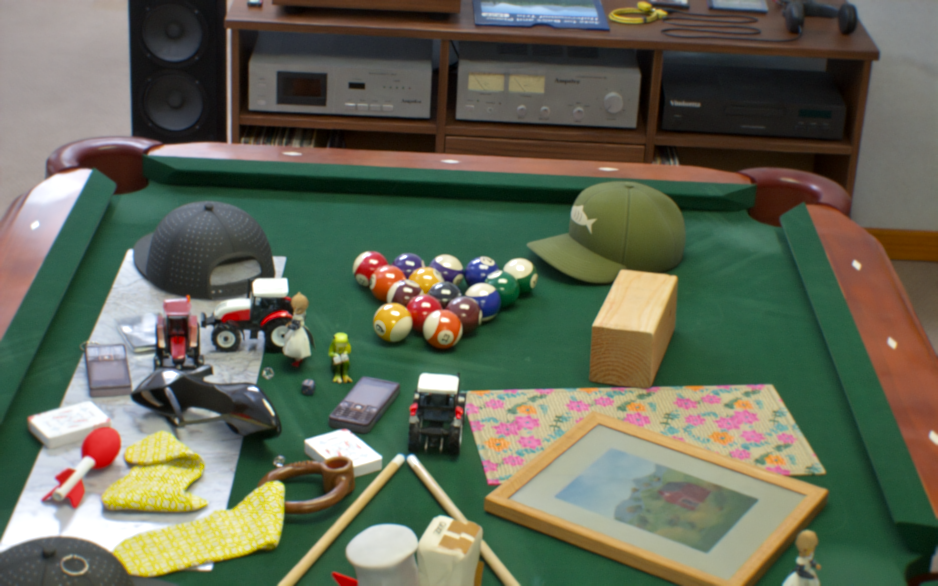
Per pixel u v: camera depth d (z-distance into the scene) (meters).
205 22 4.512
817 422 2.554
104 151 3.273
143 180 3.282
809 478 2.413
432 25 4.328
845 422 2.558
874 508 2.352
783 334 2.804
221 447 2.409
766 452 2.465
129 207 3.134
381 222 3.127
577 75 4.385
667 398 2.591
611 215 2.933
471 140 4.428
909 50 4.796
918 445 2.423
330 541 2.206
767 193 3.293
